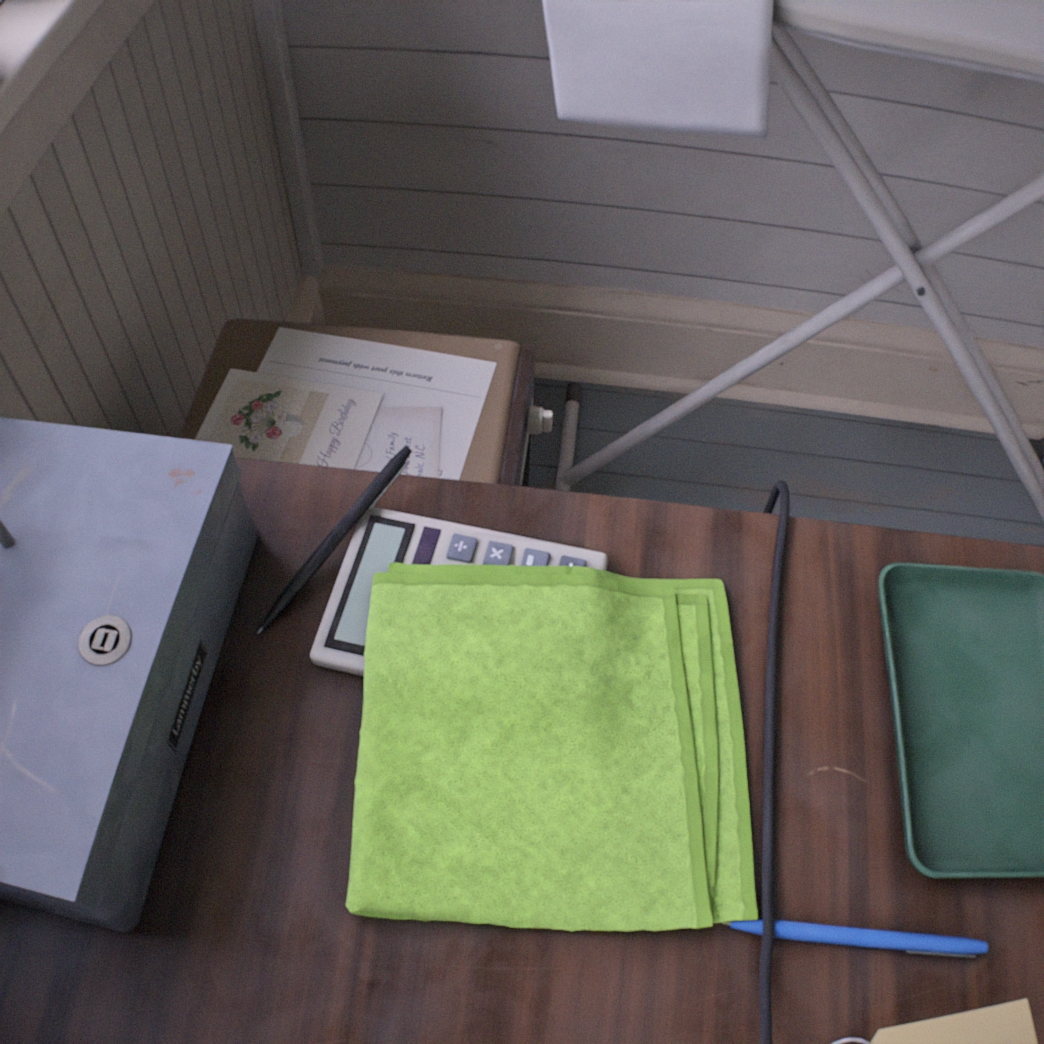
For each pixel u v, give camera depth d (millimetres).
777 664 555
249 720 533
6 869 401
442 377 901
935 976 461
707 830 497
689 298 1488
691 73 707
